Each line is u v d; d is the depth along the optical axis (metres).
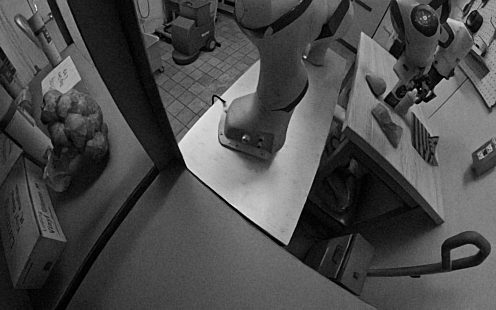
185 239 0.226
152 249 0.209
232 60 1.972
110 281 0.171
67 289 0.139
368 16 2.202
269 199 0.424
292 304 0.201
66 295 0.135
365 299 0.554
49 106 0.134
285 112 0.371
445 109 0.514
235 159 0.462
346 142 0.554
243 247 0.233
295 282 0.217
